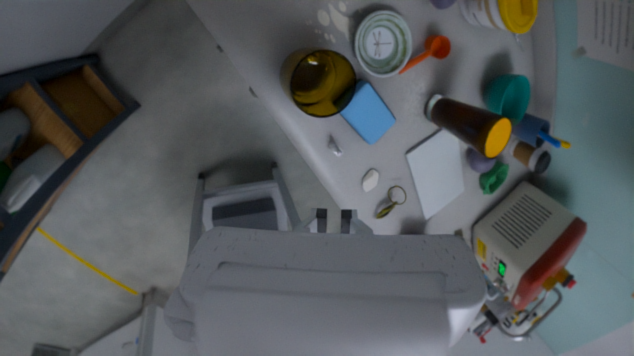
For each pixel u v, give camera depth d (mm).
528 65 452
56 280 1287
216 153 1260
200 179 1227
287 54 314
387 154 447
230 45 289
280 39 302
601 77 310
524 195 629
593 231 502
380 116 368
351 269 148
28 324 1382
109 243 1301
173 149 1176
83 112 691
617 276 435
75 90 695
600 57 289
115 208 1213
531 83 483
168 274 1556
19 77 406
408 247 162
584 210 515
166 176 1230
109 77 911
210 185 1336
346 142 409
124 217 1257
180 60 991
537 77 467
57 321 1468
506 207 644
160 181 1232
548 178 623
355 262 153
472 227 699
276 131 1302
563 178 557
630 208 347
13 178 385
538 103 509
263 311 51
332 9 299
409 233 592
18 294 1216
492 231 626
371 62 342
